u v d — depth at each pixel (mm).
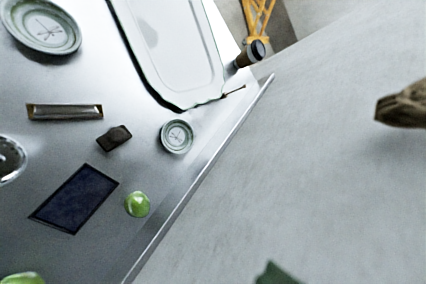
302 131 282
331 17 1748
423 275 107
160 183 382
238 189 275
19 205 245
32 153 256
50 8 266
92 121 306
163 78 394
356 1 1570
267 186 241
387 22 374
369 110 228
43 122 265
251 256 182
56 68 278
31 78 259
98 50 316
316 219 169
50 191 267
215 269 197
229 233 222
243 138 395
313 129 269
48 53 257
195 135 449
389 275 115
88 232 295
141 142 359
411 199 136
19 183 246
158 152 382
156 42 386
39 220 249
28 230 250
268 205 216
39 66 265
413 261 113
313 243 156
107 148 301
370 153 184
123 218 331
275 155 280
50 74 273
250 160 313
